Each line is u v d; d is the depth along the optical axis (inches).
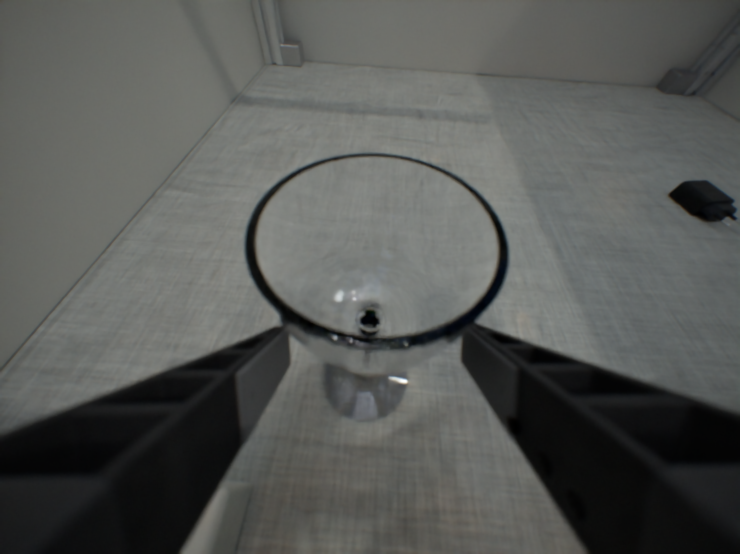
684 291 10.76
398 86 21.67
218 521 5.10
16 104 7.83
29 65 8.05
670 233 12.74
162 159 13.12
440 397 8.02
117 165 10.92
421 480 6.85
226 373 2.27
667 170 15.98
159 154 12.92
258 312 9.40
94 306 9.27
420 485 6.79
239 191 13.18
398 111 19.05
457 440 7.39
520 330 9.43
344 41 22.80
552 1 20.11
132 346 8.52
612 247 12.03
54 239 8.99
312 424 7.47
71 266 9.55
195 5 14.53
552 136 17.86
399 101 20.03
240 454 7.00
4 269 7.84
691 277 11.20
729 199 12.99
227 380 2.22
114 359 8.26
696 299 10.55
